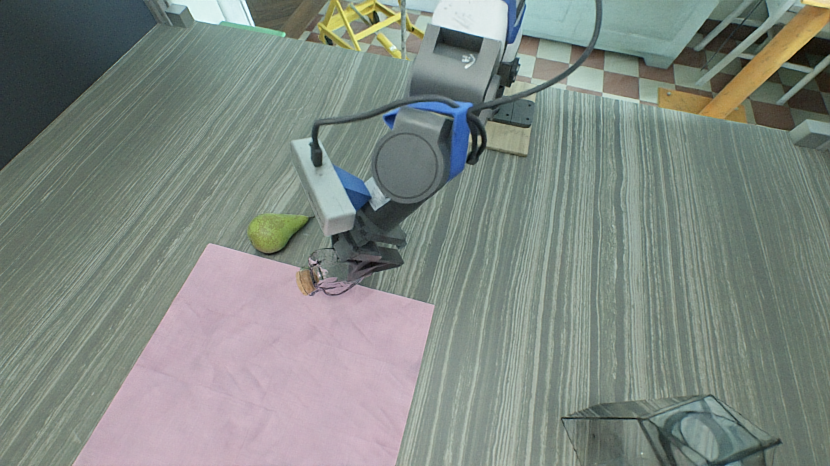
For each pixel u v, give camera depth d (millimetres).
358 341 480
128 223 567
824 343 488
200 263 534
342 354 471
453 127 260
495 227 572
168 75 743
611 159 645
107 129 666
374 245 358
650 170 634
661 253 553
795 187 619
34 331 483
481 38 287
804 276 536
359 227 329
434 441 425
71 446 418
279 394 447
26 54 611
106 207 582
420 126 245
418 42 2135
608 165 638
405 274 530
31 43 614
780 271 540
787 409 447
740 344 486
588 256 548
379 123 683
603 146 661
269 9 2288
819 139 644
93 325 487
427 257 544
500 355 475
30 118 638
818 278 535
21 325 486
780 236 570
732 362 474
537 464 415
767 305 513
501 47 294
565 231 570
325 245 552
